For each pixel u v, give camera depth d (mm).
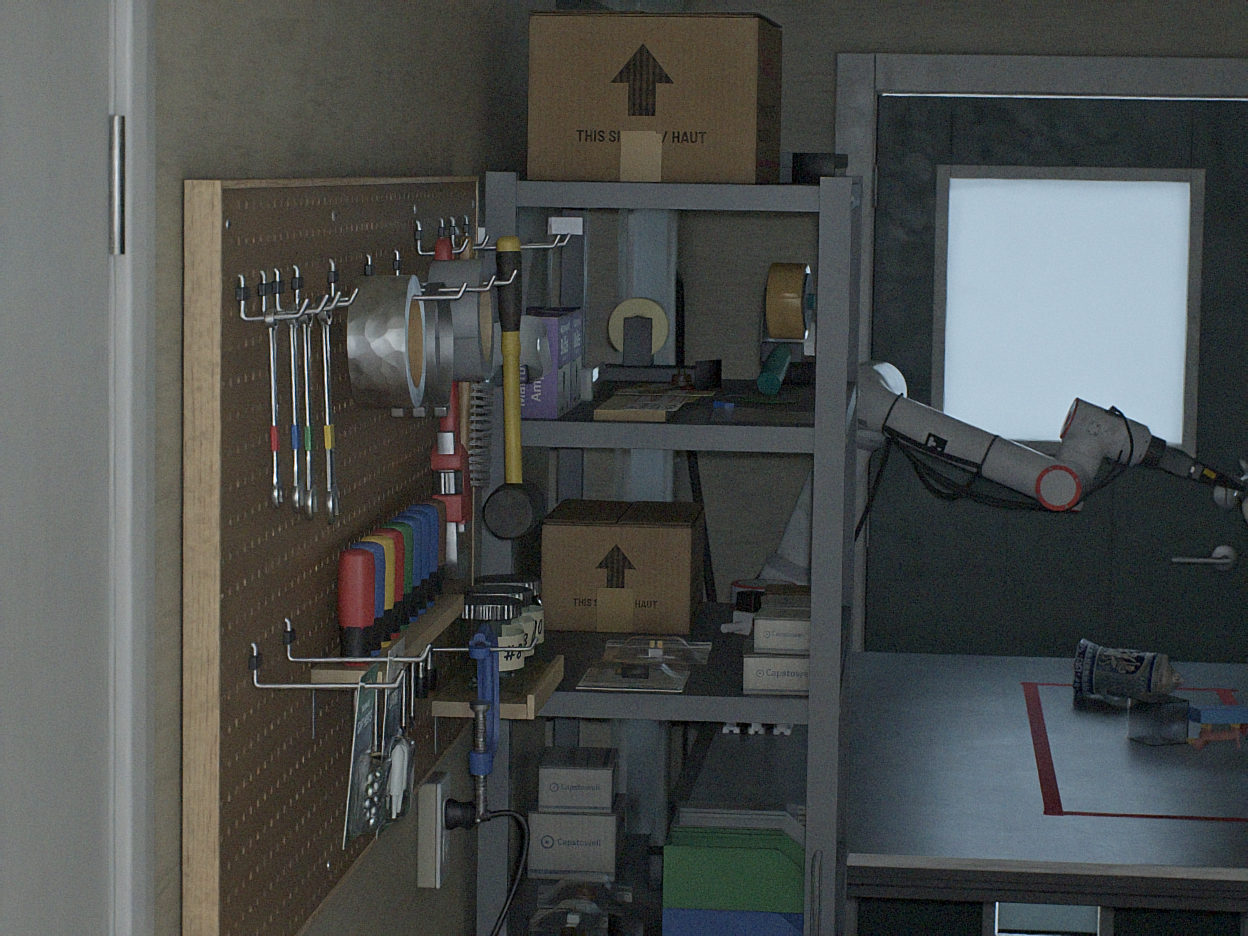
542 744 4497
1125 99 6780
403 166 3153
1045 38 6782
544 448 4431
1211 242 6792
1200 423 6830
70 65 1915
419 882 3353
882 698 5854
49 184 1875
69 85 1913
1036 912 6986
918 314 6866
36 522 1865
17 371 1817
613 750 4308
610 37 3634
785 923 3704
